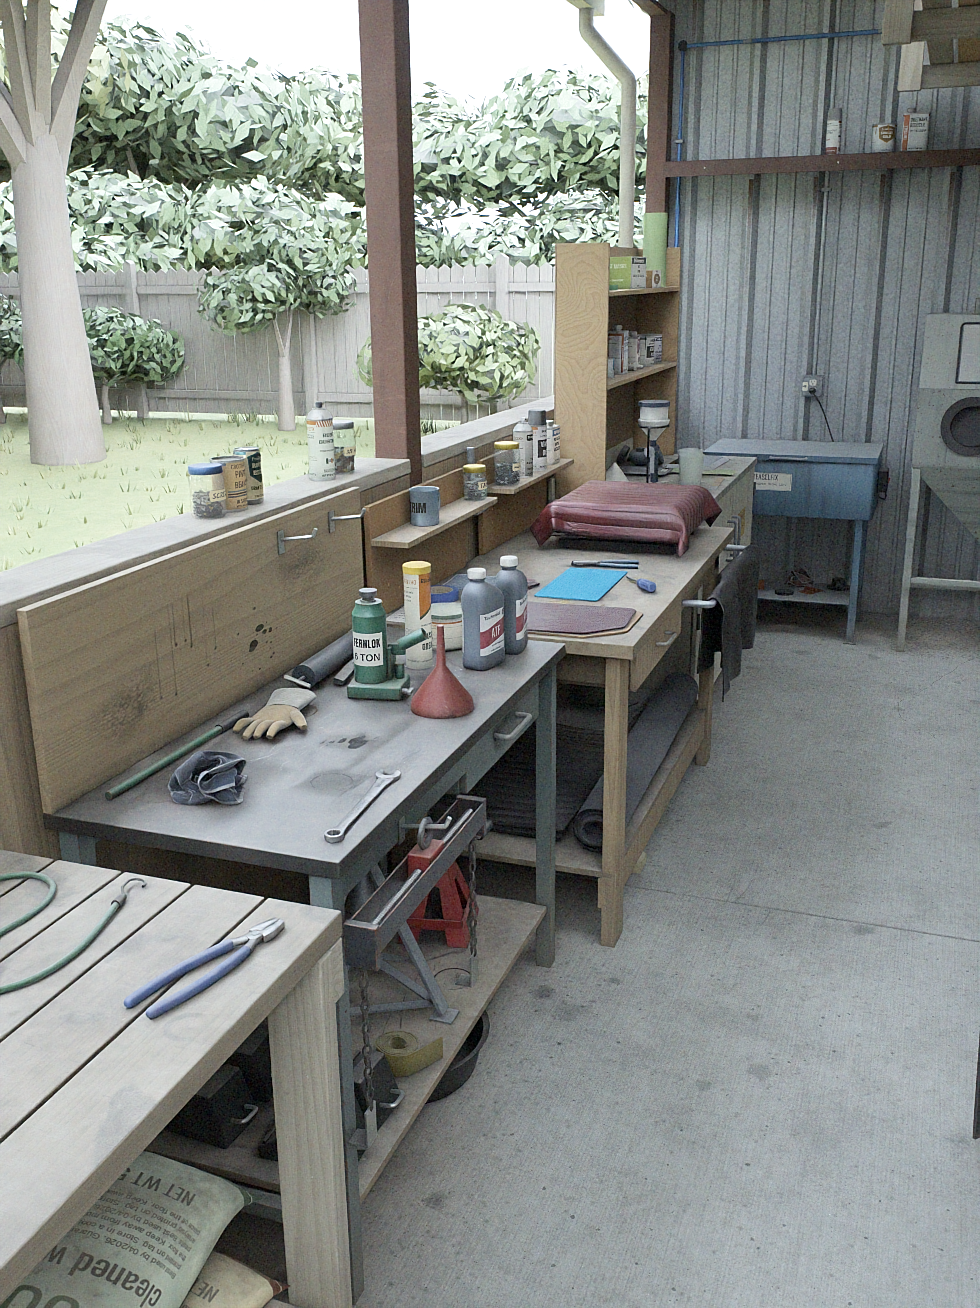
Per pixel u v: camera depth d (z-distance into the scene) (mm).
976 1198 2348
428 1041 2552
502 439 4061
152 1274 1627
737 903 3459
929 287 5803
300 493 2858
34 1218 1156
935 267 5769
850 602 5759
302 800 2067
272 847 1899
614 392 5215
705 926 3332
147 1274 1624
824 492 5628
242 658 2548
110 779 2164
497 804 3541
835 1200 2347
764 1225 2288
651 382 5510
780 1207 2332
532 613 3168
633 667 3087
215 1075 2284
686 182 6018
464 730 2374
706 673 4301
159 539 2378
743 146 5910
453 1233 2279
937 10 3939
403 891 2041
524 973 3120
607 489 4132
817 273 5949
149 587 2220
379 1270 2197
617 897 3209
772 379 6171
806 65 5717
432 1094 2610
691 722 4216
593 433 4423
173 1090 1342
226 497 2629
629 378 4665
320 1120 1729
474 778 2498
